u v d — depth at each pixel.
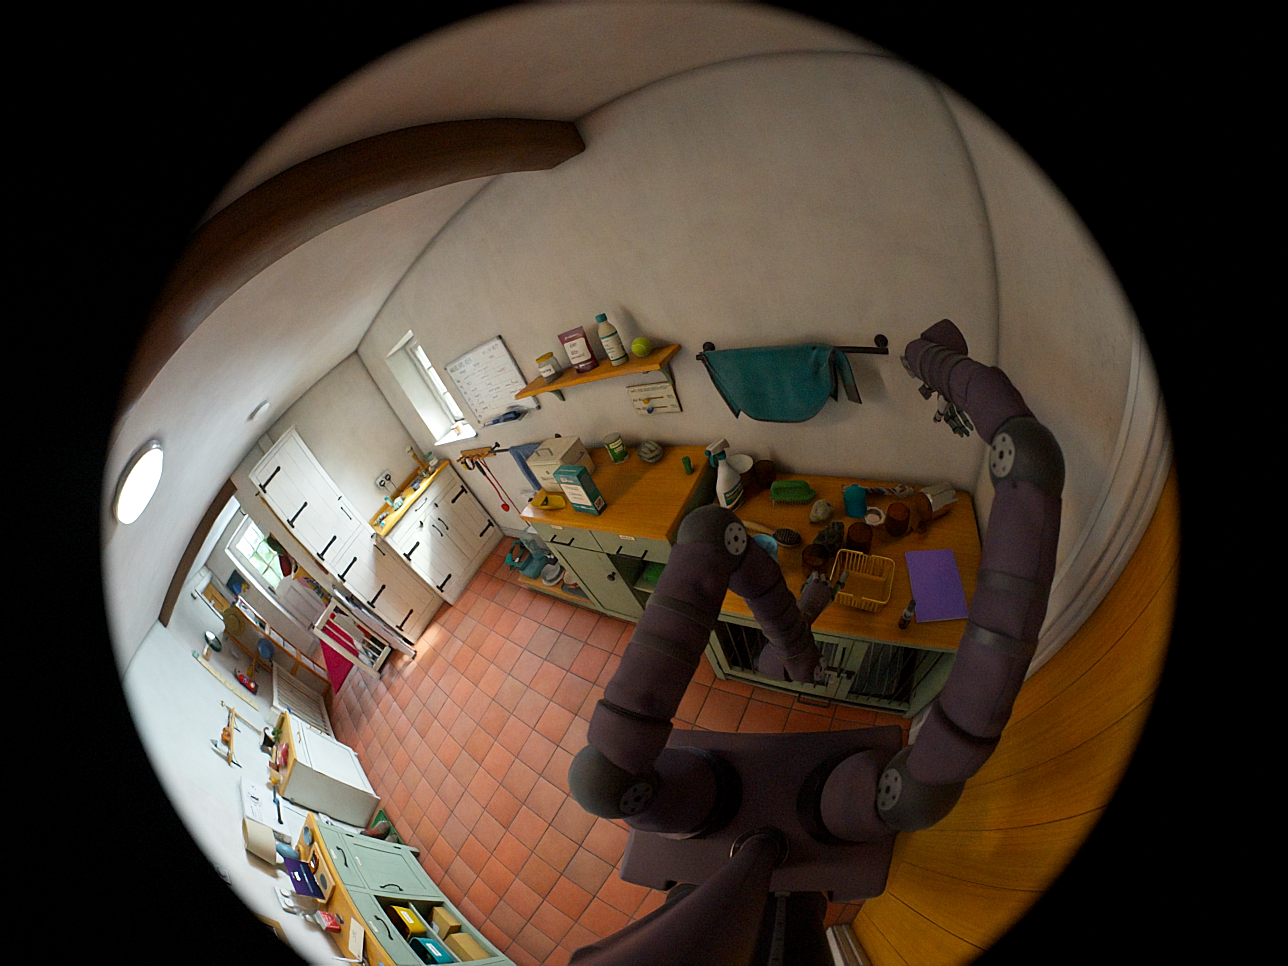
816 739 0.460
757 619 0.556
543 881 1.042
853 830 0.262
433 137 0.260
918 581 0.759
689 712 1.515
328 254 0.478
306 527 1.728
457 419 2.461
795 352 0.805
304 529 1.715
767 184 0.532
